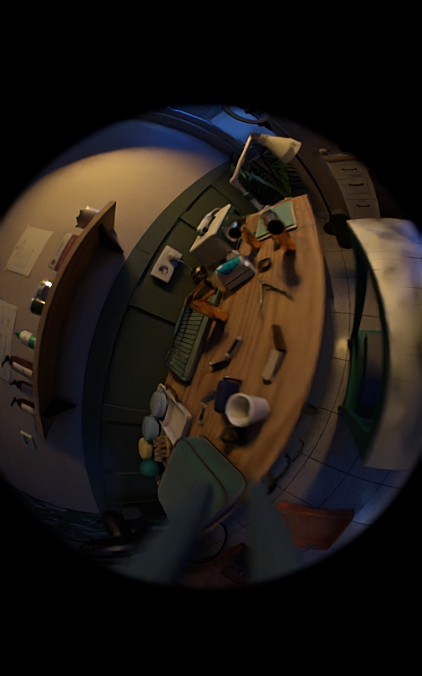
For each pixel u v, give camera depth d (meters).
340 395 0.545
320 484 0.370
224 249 0.397
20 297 0.157
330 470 0.379
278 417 0.184
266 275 0.286
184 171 0.372
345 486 0.224
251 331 0.282
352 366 0.420
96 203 0.235
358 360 0.391
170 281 0.518
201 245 0.407
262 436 0.191
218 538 0.501
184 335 0.512
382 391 0.072
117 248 0.348
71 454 0.315
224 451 0.233
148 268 0.457
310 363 0.171
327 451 0.465
